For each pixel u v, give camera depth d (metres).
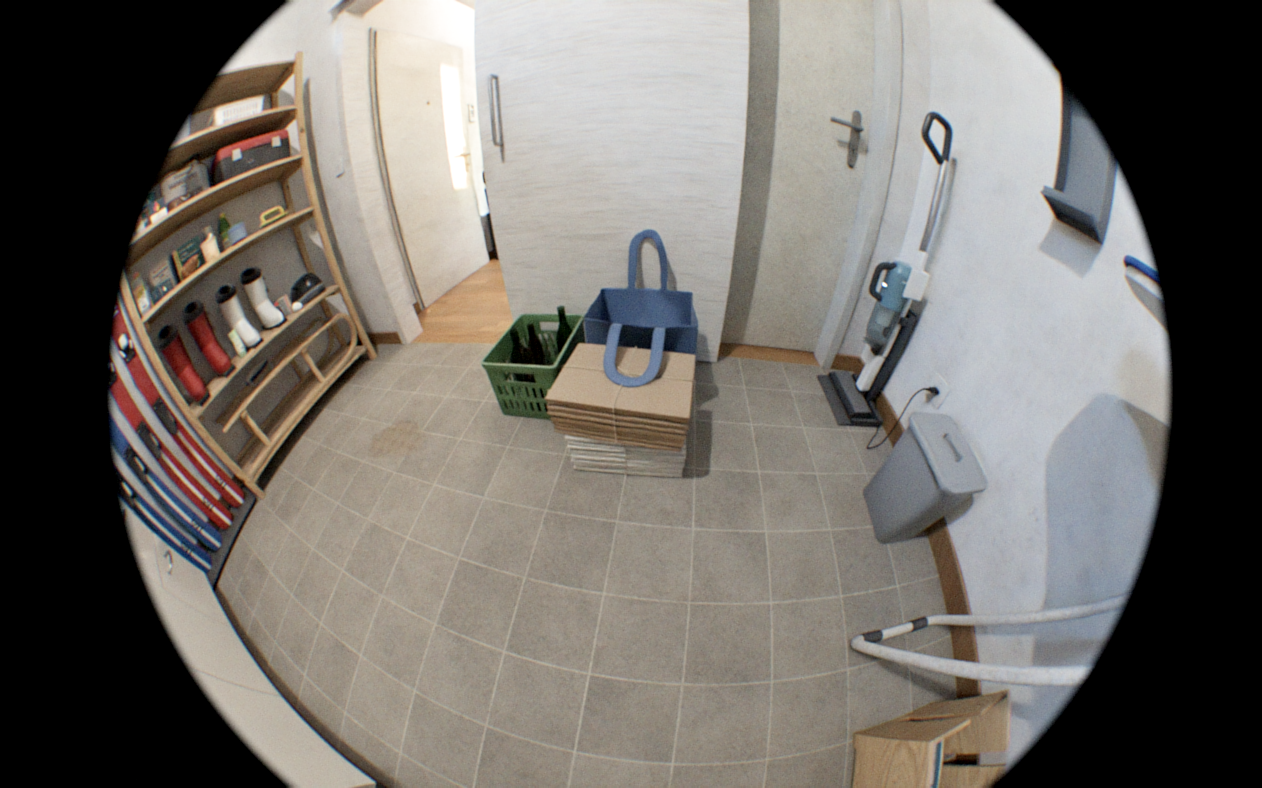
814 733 0.324
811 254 1.062
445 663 0.449
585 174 0.841
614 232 0.974
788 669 0.461
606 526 0.766
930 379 0.753
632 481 0.873
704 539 0.735
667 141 0.745
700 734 0.369
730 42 0.484
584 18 0.455
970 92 0.245
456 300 1.895
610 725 0.391
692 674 0.481
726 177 0.800
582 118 0.709
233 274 0.525
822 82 0.591
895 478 0.641
